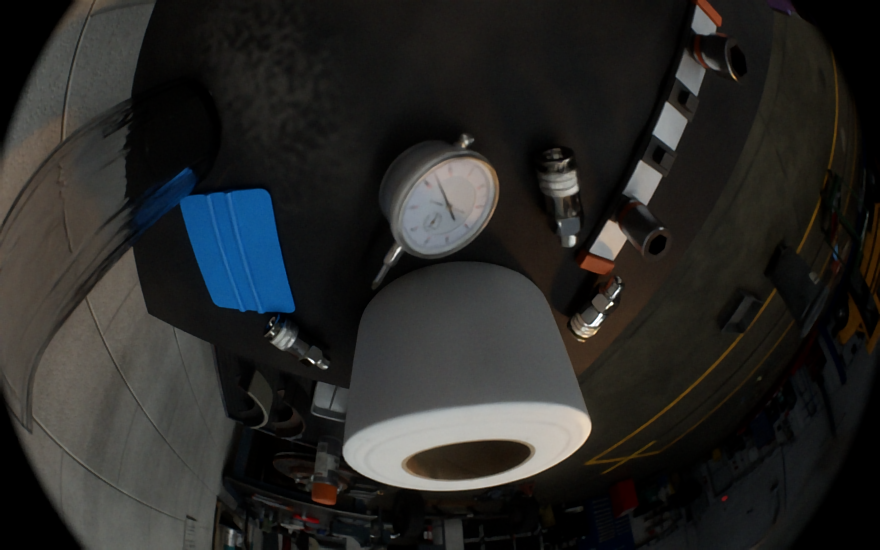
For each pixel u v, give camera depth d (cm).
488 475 20.0
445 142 15.6
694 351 211.0
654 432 326.3
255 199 17.7
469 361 15.2
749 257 151.4
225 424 107.6
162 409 45.3
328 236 20.2
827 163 85.6
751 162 108.8
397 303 20.0
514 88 15.2
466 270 20.7
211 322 24.7
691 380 246.1
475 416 13.7
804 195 114.5
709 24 9.7
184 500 50.6
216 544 68.9
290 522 145.2
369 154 17.3
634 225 16.8
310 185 18.1
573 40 13.3
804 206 120.9
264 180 17.6
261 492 106.5
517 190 18.9
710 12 8.8
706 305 175.9
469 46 13.8
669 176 18.1
